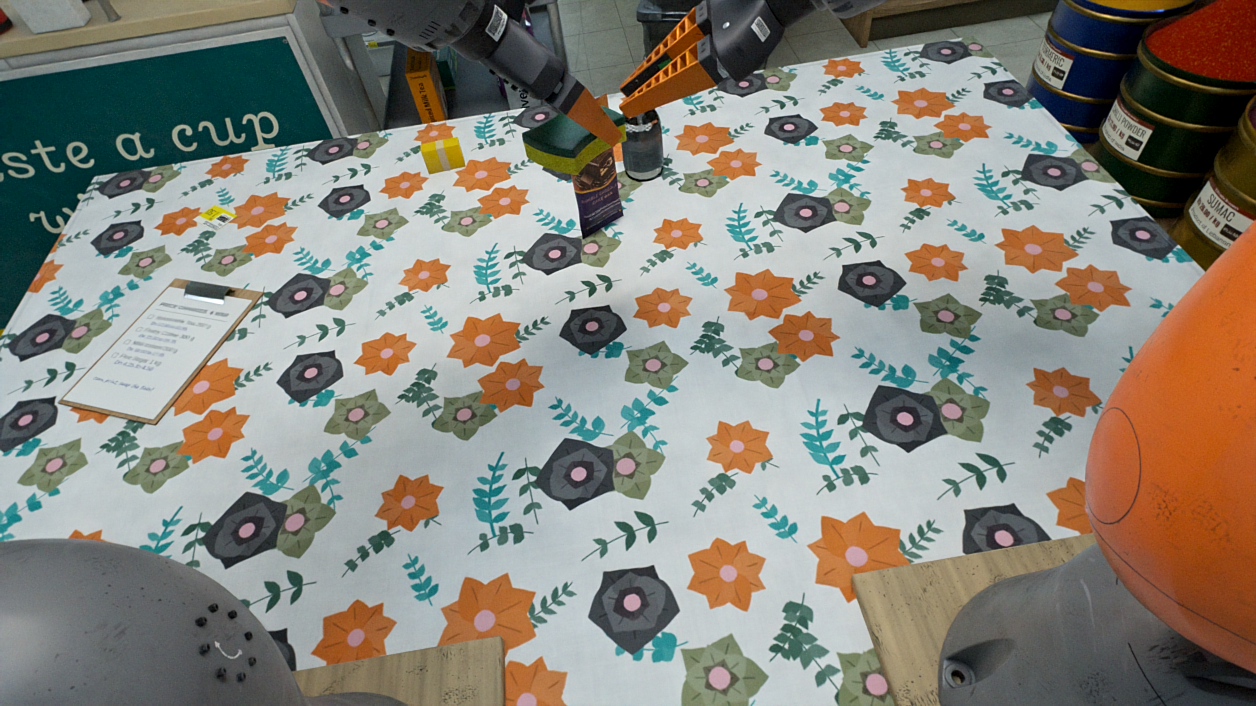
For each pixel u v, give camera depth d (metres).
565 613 0.687
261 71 1.402
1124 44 1.436
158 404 0.902
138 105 1.418
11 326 1.032
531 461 0.801
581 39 2.913
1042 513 0.707
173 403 0.905
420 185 1.162
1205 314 0.295
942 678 0.596
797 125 1.171
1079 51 1.486
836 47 2.684
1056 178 1.026
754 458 0.777
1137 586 0.318
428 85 1.506
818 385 0.832
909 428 0.783
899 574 0.666
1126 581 0.326
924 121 1.145
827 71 1.268
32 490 0.840
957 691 0.572
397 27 0.530
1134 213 0.965
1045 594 0.505
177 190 1.218
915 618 0.639
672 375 0.861
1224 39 1.222
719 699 0.625
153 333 0.988
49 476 0.851
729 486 0.758
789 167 1.101
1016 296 0.891
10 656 0.251
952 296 0.900
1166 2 1.389
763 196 1.062
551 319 0.940
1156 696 0.406
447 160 1.167
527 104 1.517
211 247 1.108
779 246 0.989
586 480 0.779
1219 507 0.274
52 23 1.299
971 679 0.593
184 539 0.779
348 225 1.111
